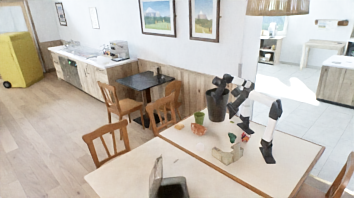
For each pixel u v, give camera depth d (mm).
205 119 2296
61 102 4782
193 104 3571
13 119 4150
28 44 5861
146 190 1484
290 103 4276
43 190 2520
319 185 2420
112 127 2061
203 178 1561
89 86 4712
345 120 3625
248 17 2585
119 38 4547
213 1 2732
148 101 3733
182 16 3173
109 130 2047
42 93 5323
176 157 1782
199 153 1795
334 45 5373
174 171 1637
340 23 5465
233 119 2272
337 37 5612
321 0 5605
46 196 2439
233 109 1752
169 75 3766
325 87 4136
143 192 1469
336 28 5569
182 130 2122
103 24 4827
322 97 4226
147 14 3680
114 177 1607
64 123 3928
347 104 3974
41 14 6489
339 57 4323
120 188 1509
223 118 2230
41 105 4682
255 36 2819
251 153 1768
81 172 2764
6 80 5690
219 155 1681
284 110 4027
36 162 2978
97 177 1614
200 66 3231
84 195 2430
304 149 1786
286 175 1536
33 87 5745
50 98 5015
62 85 5793
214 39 2888
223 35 2795
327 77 4062
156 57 3888
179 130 2124
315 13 5781
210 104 2142
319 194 1755
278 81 5396
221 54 2907
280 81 5391
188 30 3176
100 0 4603
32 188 2555
